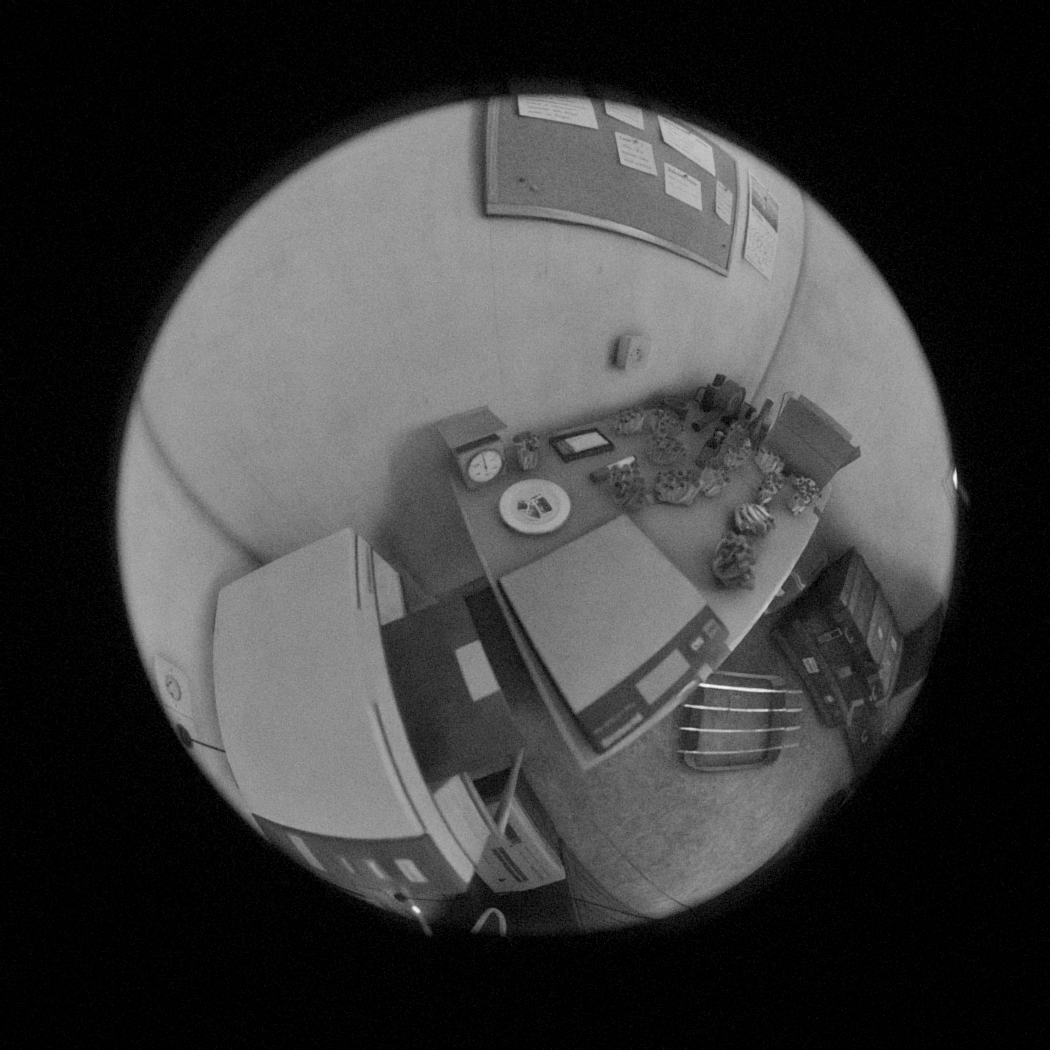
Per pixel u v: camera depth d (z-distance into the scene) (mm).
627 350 504
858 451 354
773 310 608
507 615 325
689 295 469
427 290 287
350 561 248
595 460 541
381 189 122
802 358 717
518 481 470
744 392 555
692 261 386
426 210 184
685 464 542
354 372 322
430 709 239
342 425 371
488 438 432
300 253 137
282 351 227
